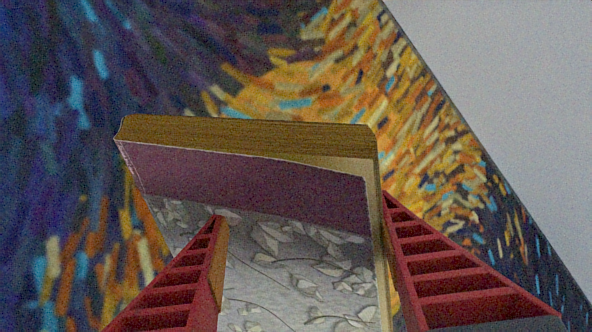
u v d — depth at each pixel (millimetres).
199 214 218
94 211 284
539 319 131
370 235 180
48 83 267
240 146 186
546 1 365
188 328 150
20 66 258
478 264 155
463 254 161
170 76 312
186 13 318
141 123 210
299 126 188
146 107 303
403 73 461
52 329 271
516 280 613
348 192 170
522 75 437
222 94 337
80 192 279
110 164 290
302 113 383
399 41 456
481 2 392
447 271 155
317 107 393
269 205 195
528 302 139
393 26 450
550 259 674
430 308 145
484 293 143
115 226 292
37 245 265
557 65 410
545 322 130
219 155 187
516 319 132
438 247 173
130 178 297
